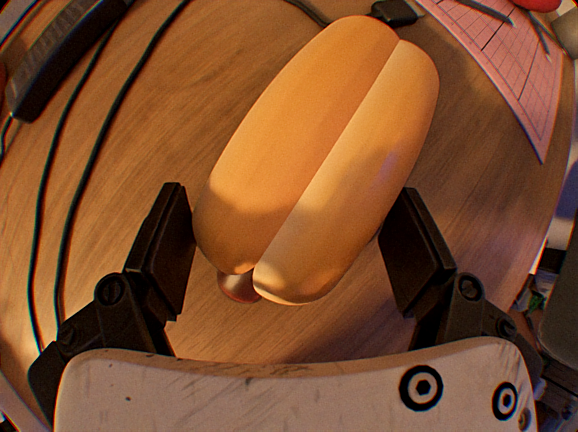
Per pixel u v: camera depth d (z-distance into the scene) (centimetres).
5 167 10.0
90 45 10.2
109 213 11.1
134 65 11.0
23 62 7.2
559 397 71.1
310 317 12.2
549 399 79.8
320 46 7.5
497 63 12.8
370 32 7.6
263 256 7.9
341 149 7.2
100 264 11.1
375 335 12.5
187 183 11.5
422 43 12.4
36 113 9.7
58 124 10.6
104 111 10.9
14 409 7.6
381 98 7.2
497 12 12.2
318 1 11.8
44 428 9.7
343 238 7.6
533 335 102.3
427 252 7.0
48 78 8.8
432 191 12.6
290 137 7.0
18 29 8.7
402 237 8.7
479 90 12.9
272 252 7.8
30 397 10.1
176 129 11.4
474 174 12.9
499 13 12.3
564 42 13.8
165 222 7.2
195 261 11.6
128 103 11.1
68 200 10.8
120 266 11.3
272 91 7.6
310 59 7.4
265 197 7.3
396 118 7.2
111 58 10.8
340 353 12.4
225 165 7.8
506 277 13.4
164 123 11.3
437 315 6.7
